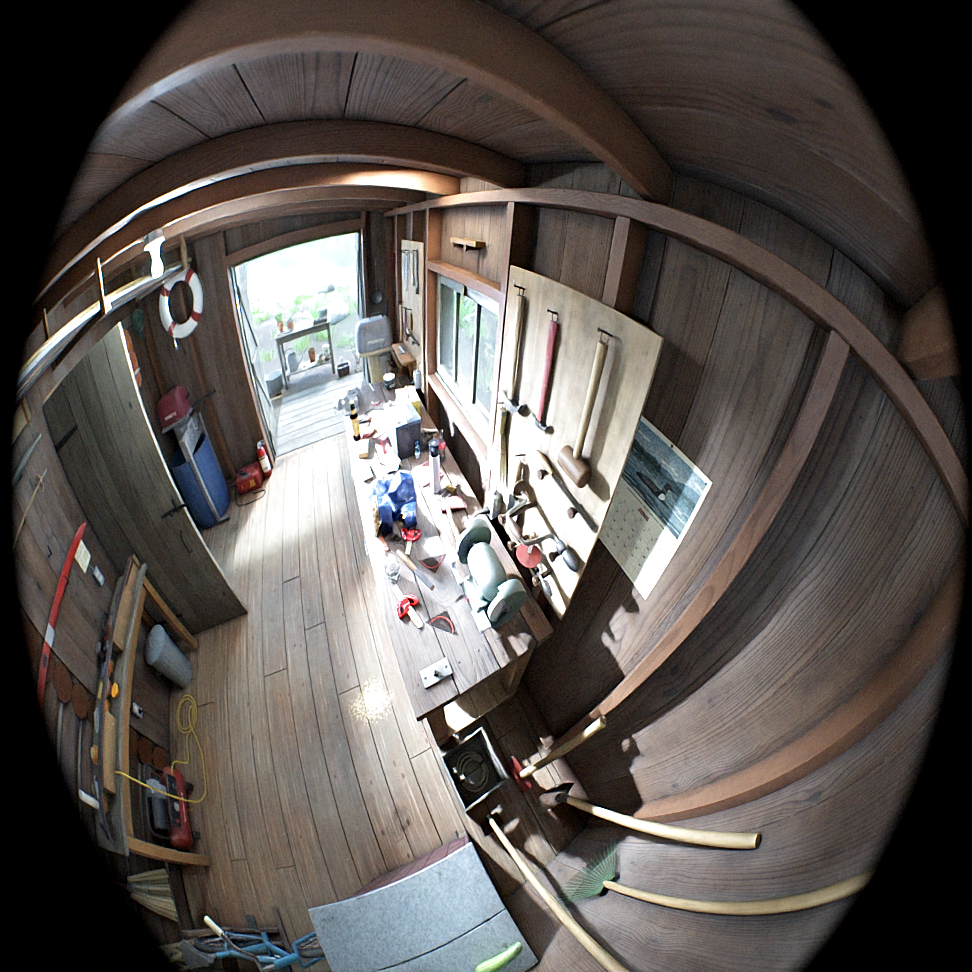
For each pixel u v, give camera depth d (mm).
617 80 214
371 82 299
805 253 211
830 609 266
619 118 286
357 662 1748
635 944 258
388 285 2687
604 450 704
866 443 178
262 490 2598
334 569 2185
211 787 837
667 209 384
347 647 1800
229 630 1595
